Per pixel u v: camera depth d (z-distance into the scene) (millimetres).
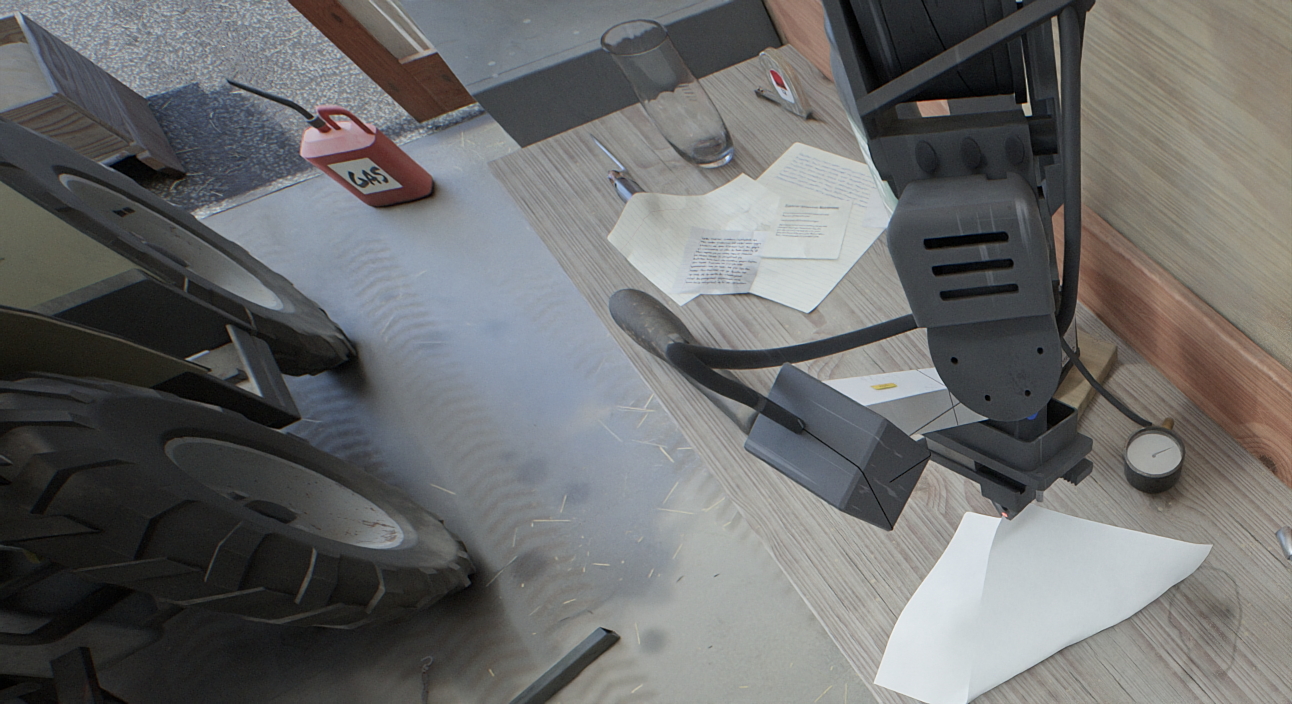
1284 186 302
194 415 1009
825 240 545
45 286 1087
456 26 626
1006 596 357
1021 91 163
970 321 163
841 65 363
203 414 1024
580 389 1582
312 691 1267
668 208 533
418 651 1305
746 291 516
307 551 1010
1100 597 376
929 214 138
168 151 1863
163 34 2125
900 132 157
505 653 1308
